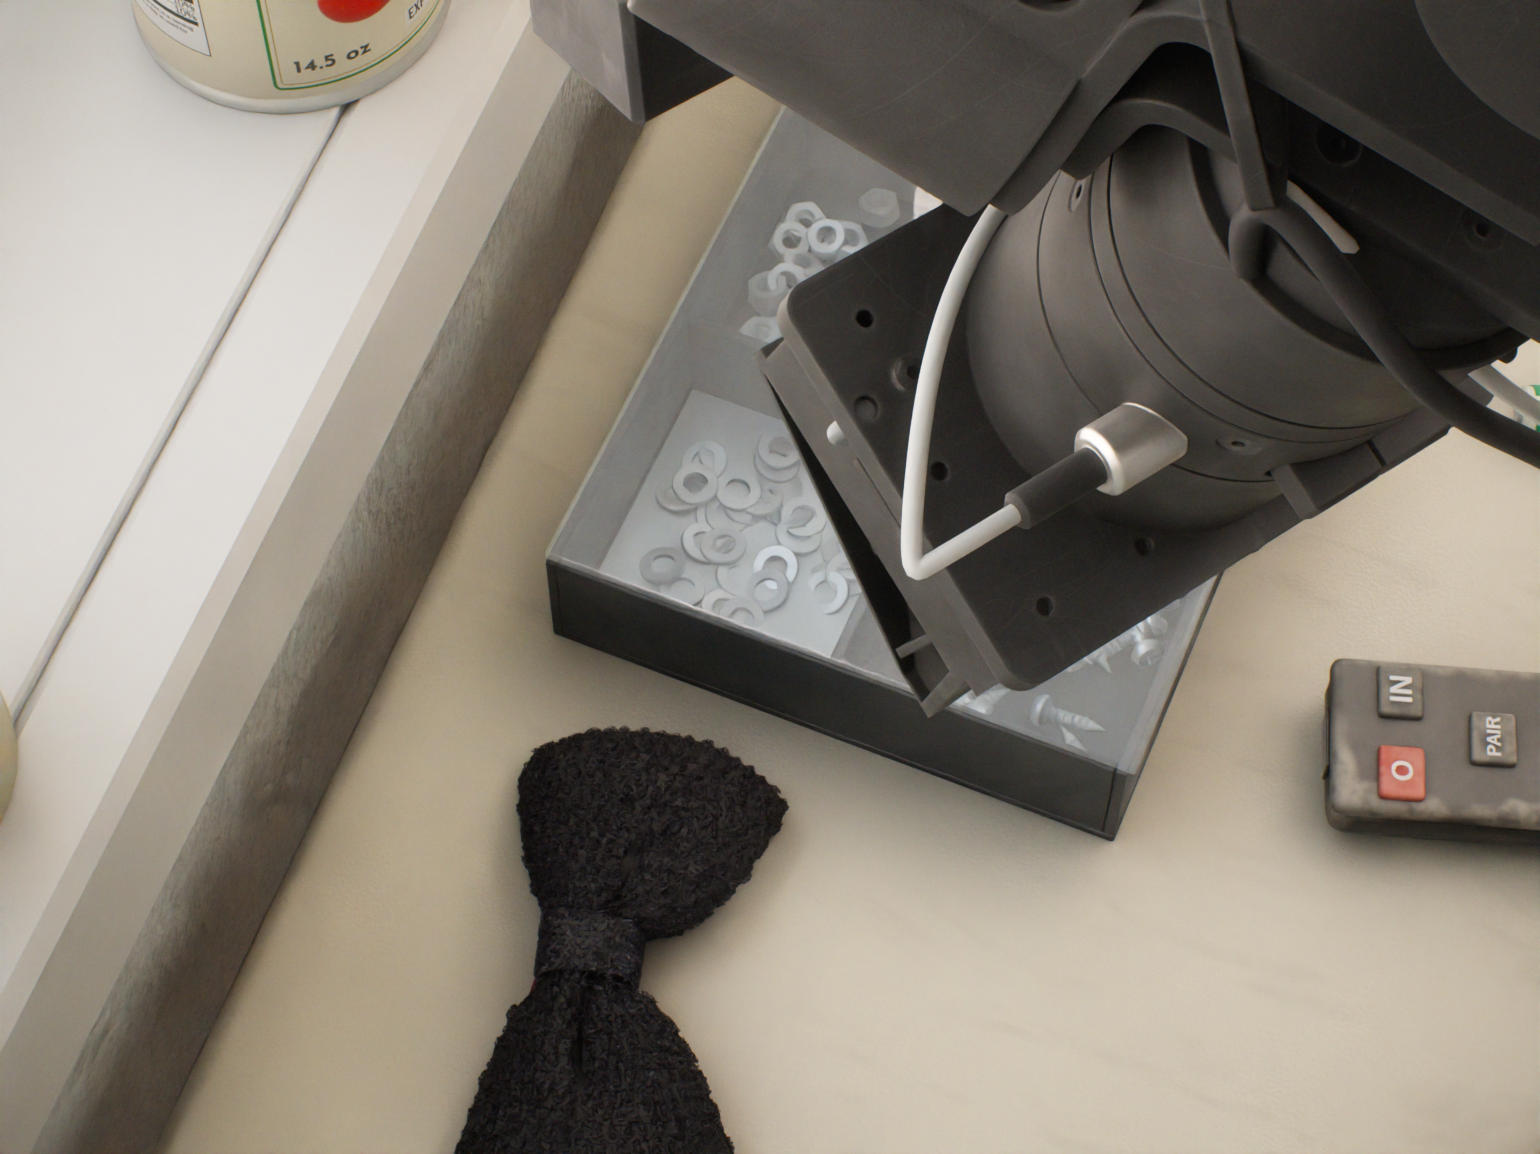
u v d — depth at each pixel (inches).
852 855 31.68
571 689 32.61
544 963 30.19
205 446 28.05
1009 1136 30.23
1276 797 31.97
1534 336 17.20
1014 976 31.03
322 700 34.86
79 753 26.57
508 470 33.90
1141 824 31.83
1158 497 19.93
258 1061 30.64
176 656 27.02
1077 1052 30.65
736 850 31.01
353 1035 30.77
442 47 30.23
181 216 29.27
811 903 31.42
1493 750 31.21
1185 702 32.50
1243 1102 30.39
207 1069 30.64
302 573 31.12
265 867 34.69
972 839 31.76
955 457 20.40
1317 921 31.30
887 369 20.42
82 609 27.32
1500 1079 30.49
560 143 37.24
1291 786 32.03
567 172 37.87
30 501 27.78
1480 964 31.07
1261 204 16.50
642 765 31.30
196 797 30.11
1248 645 32.82
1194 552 20.67
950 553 18.45
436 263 32.25
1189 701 32.50
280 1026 30.82
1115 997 30.92
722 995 30.95
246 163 29.56
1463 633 32.88
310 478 28.48
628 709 32.49
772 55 17.25
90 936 28.50
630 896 30.52
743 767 31.46
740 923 31.32
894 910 31.38
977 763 31.50
